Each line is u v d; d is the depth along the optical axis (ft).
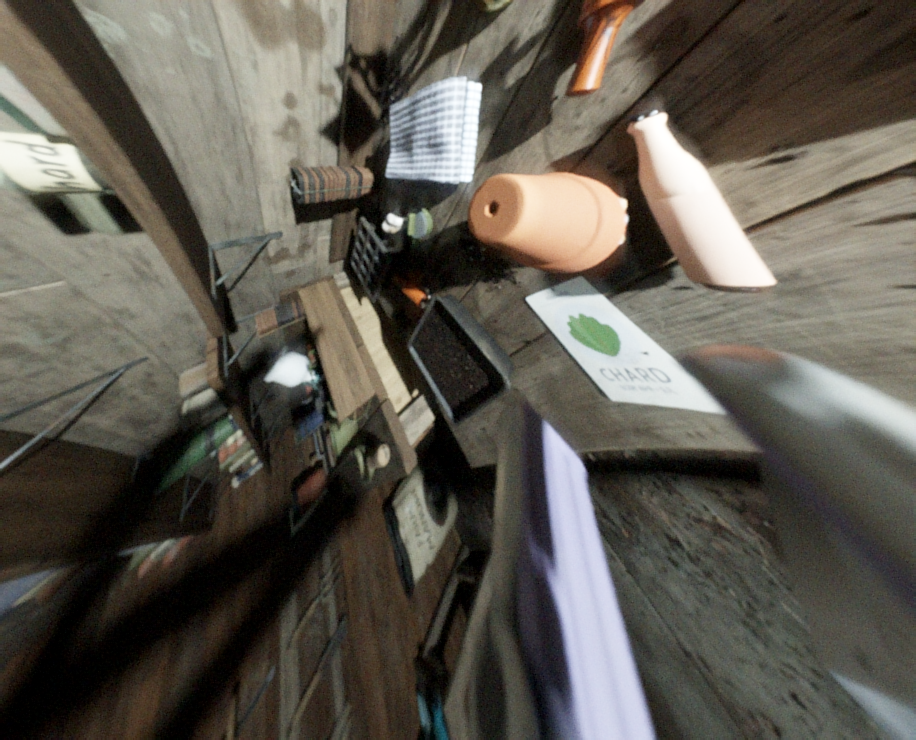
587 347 0.923
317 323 2.479
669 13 0.667
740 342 0.682
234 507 6.402
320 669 5.519
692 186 0.614
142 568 5.194
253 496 6.542
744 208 0.629
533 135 0.930
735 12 0.610
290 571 6.058
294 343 3.620
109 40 1.074
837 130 0.560
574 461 0.209
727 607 3.044
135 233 1.551
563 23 0.816
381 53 1.527
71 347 1.871
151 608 5.673
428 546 6.036
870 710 0.656
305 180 1.522
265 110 1.461
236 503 6.439
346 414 1.982
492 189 0.684
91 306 1.735
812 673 2.797
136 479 3.344
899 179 0.541
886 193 0.548
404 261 1.904
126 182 0.885
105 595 5.707
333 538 6.411
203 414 2.720
